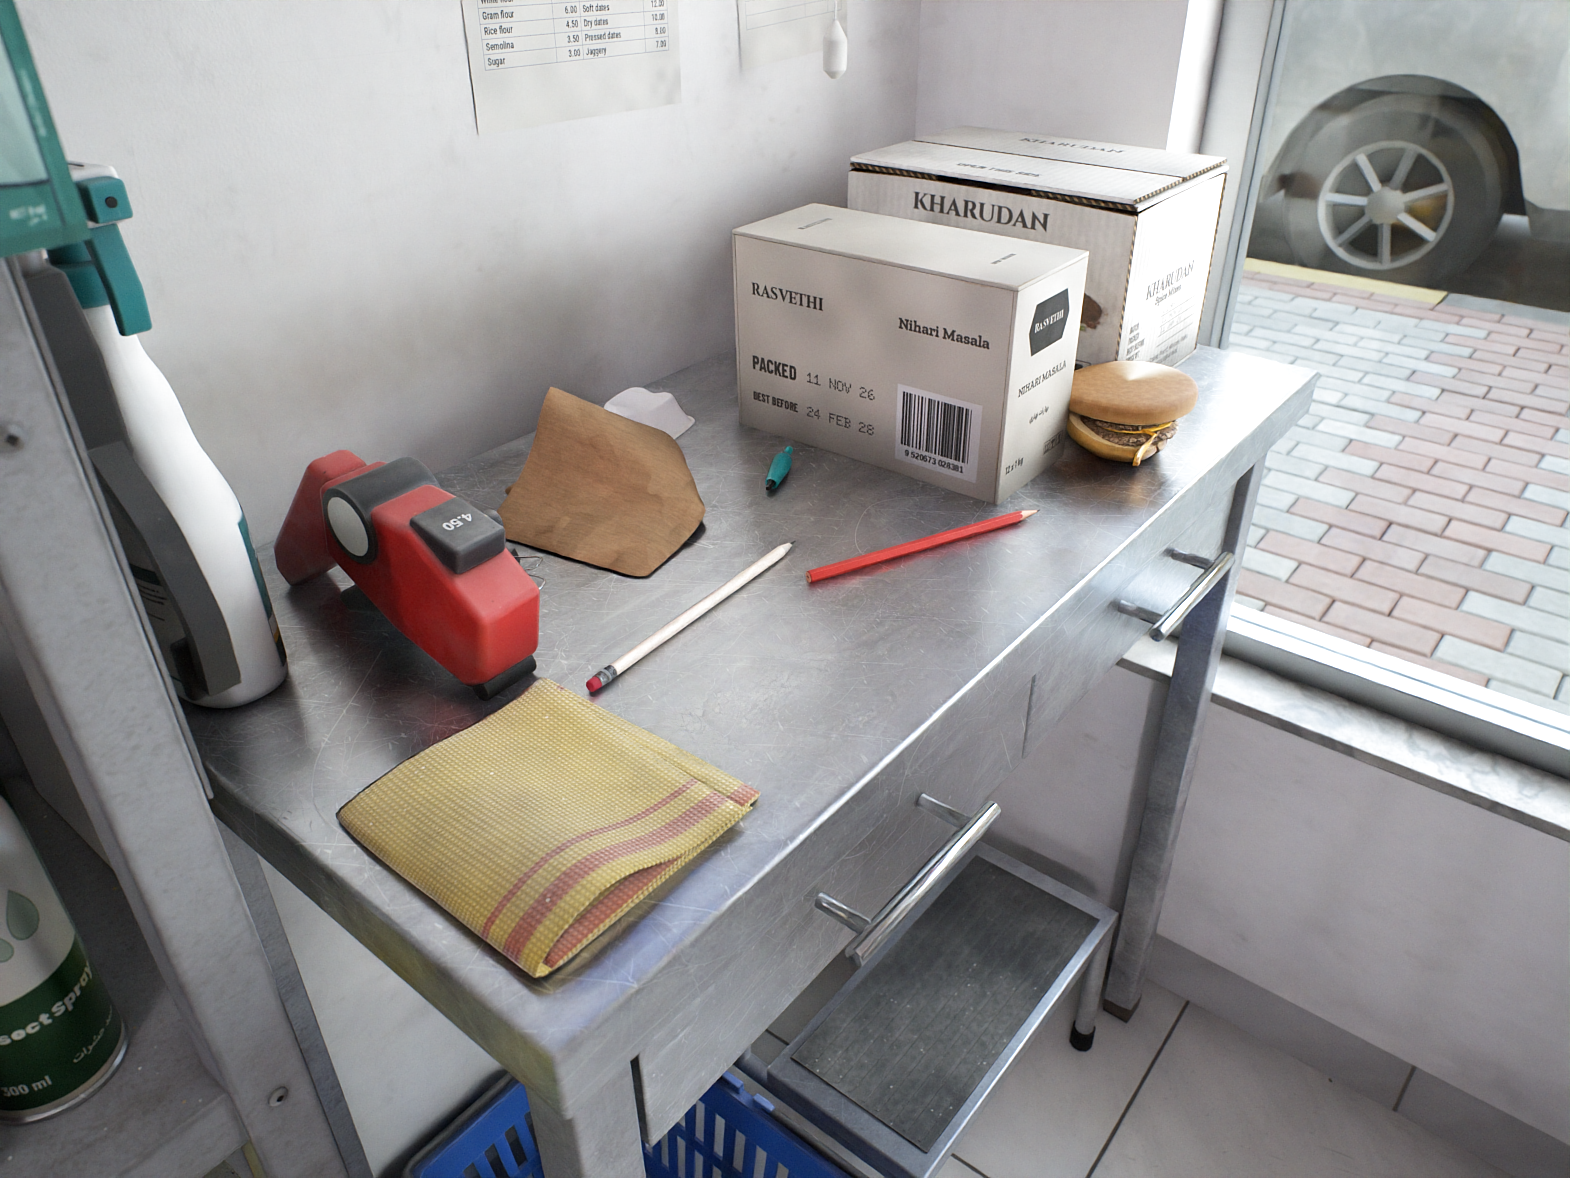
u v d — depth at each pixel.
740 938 0.495
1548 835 1.057
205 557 0.547
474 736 0.560
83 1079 0.464
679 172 0.932
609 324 0.926
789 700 0.595
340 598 0.685
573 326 0.897
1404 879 1.172
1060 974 1.199
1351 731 1.167
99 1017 0.469
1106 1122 1.299
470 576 0.567
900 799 0.581
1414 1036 1.245
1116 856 1.415
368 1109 1.008
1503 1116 1.215
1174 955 1.422
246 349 0.697
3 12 0.273
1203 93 1.042
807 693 0.600
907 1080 1.093
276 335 0.709
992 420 0.750
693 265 0.980
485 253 0.811
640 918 0.470
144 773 0.391
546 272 0.859
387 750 0.564
